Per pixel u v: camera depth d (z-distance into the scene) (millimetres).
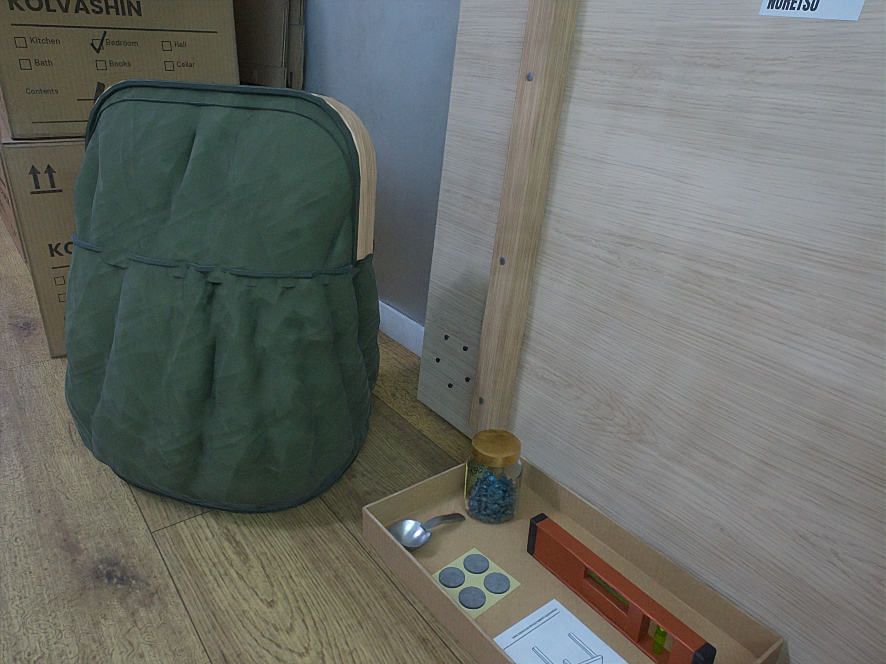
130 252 770
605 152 728
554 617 690
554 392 841
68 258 1146
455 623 660
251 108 755
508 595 718
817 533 595
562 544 722
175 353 744
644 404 731
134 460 797
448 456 958
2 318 1348
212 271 736
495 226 890
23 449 938
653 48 664
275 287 726
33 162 1067
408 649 655
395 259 1263
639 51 678
